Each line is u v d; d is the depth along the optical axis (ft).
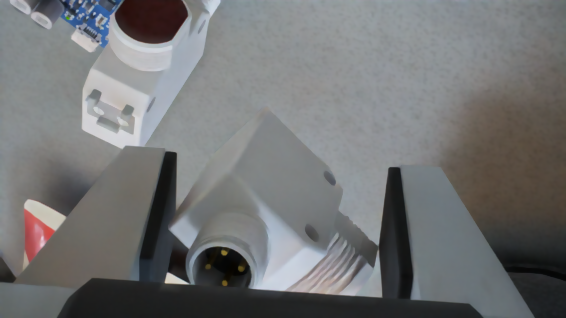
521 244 1.022
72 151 1.251
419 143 0.969
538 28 0.803
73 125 1.204
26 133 1.264
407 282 0.540
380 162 1.016
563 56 0.814
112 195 0.575
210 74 1.021
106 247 0.529
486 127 0.914
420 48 0.873
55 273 0.506
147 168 0.604
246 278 0.560
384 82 0.924
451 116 0.922
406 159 0.995
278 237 0.580
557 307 0.939
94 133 0.863
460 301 0.507
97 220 0.551
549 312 0.934
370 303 0.290
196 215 0.583
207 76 1.025
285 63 0.961
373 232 1.115
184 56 0.856
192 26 0.849
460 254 0.544
